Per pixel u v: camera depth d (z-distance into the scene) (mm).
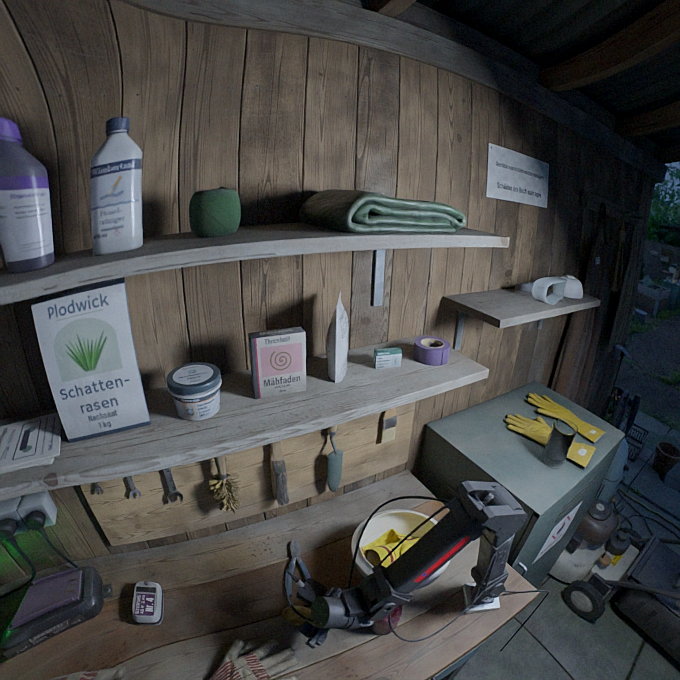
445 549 523
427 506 1063
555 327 1400
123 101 482
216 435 595
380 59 672
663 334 5277
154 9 439
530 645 1212
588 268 1301
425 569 530
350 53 638
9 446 469
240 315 764
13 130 351
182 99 539
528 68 912
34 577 645
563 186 1132
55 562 712
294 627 689
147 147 545
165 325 693
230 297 740
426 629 682
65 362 485
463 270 1022
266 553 891
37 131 434
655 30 694
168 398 689
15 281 352
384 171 795
